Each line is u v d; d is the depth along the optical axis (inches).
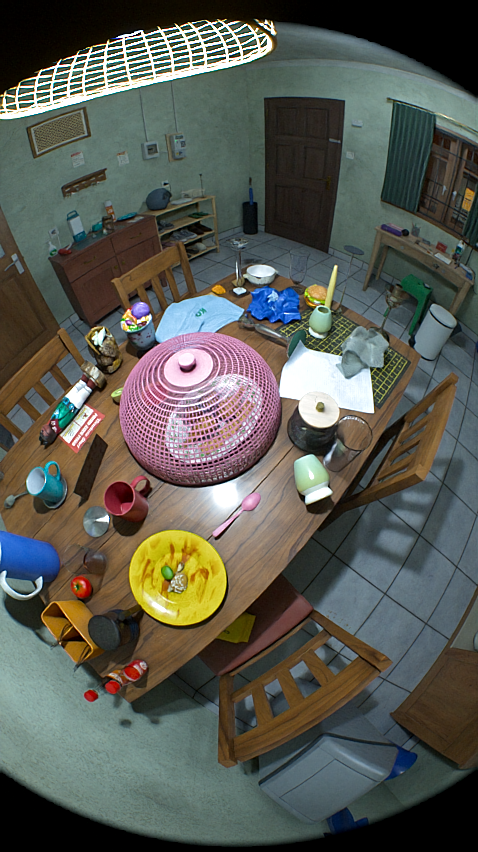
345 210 80.49
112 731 13.25
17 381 28.69
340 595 44.44
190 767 12.48
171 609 20.12
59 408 28.40
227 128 60.28
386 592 43.45
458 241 54.81
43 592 20.38
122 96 24.45
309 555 48.92
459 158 26.41
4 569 14.26
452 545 45.84
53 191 43.12
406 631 38.17
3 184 26.80
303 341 32.33
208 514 24.88
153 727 18.24
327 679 15.47
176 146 55.91
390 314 82.86
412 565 45.37
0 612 17.31
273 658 39.01
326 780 7.82
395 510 51.70
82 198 53.22
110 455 28.12
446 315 58.95
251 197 100.67
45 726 7.57
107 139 39.12
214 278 93.77
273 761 14.66
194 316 36.63
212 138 62.16
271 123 57.30
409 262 79.24
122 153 47.92
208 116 50.33
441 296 78.60
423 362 71.73
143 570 21.77
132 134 42.84
